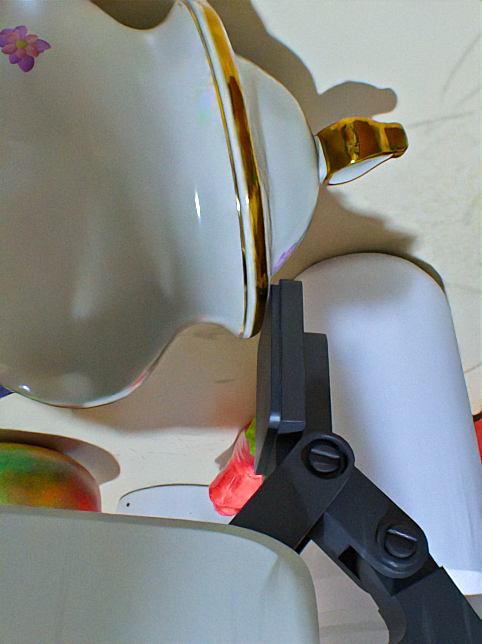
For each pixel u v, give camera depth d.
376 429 0.219
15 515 0.114
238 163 0.130
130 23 0.181
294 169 0.151
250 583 0.110
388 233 0.258
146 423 0.407
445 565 0.196
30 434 0.422
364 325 0.240
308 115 0.209
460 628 0.122
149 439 0.428
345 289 0.250
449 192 0.238
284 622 0.107
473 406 0.389
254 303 0.148
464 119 0.210
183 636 0.103
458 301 0.297
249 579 0.111
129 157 0.126
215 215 0.137
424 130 0.214
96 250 0.123
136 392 0.372
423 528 0.201
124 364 0.143
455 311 0.304
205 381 0.361
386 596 0.128
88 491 0.406
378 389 0.226
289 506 0.126
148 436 0.424
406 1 0.176
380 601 0.132
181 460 0.459
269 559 0.113
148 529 0.115
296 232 0.160
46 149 0.116
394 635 0.128
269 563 0.113
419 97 0.203
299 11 0.178
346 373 0.232
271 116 0.146
